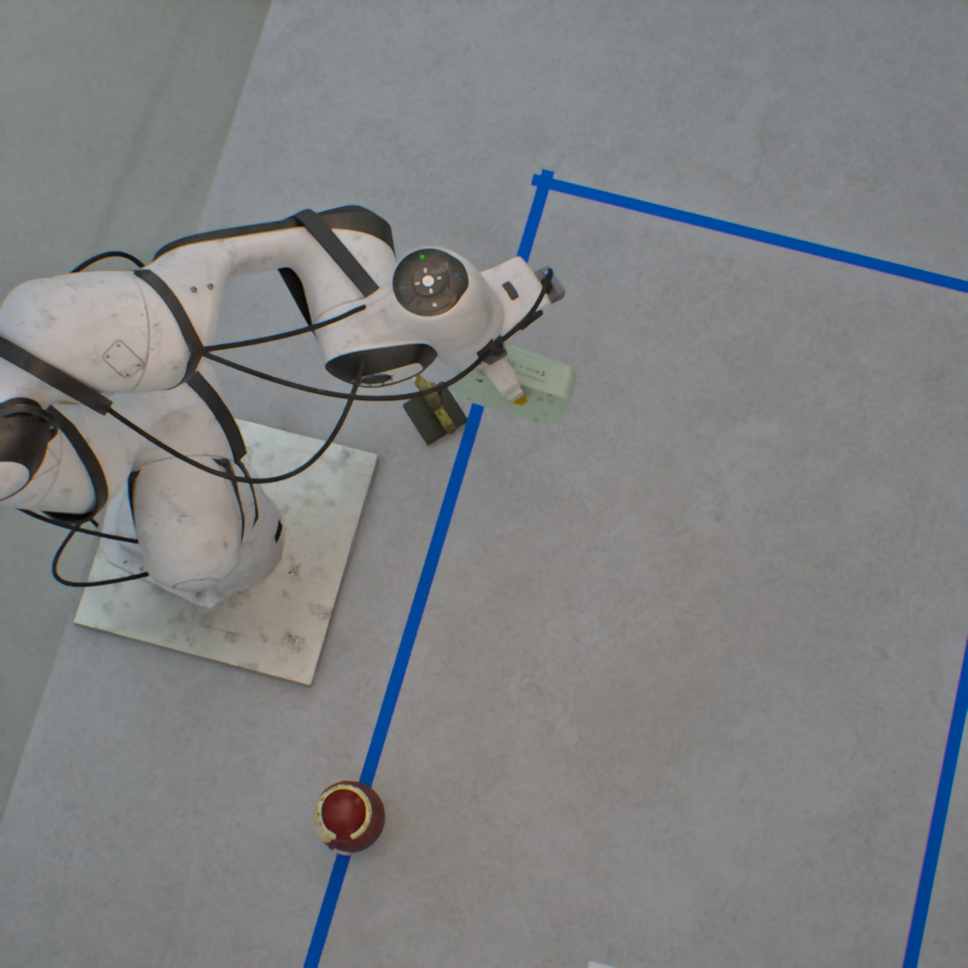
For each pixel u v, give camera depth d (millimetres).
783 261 2263
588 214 2276
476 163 2292
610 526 2177
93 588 2135
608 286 2252
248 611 2130
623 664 2135
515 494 2185
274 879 2070
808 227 2274
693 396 2218
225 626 2125
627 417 2211
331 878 2071
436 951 2052
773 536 2175
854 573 2165
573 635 2143
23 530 3031
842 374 2227
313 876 2071
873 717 2123
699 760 2108
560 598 2154
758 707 2124
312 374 2220
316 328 1617
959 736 2118
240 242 1630
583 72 2324
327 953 2051
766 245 2268
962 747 2115
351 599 2152
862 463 2199
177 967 2045
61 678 2125
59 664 2129
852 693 2129
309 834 2083
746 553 2170
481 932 2058
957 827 2092
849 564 2168
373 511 2178
